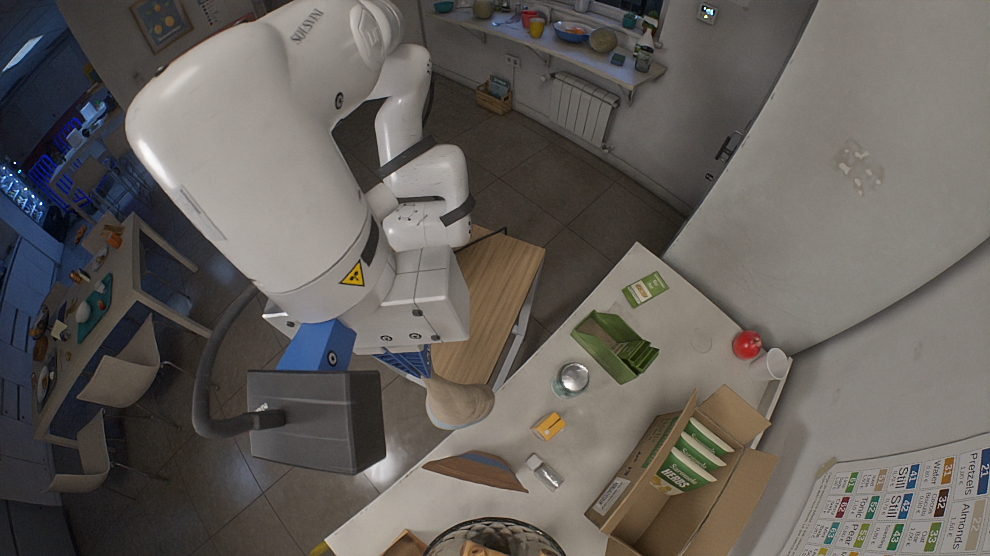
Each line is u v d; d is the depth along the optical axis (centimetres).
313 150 10.6
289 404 12.0
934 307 22.4
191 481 115.1
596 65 139.1
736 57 111.1
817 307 50.8
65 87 165.6
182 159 6.8
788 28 80.9
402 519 53.2
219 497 113.9
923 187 21.0
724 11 98.8
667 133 175.1
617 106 181.9
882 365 30.7
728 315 76.2
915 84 15.1
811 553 20.6
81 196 228.3
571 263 186.5
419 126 51.3
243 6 164.5
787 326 60.7
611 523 37.1
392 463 133.8
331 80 11.3
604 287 79.0
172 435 127.0
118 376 81.6
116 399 82.9
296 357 13.4
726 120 138.9
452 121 255.4
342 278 13.9
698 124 154.4
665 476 48.8
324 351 13.6
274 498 119.2
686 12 113.3
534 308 173.1
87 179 144.8
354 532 50.9
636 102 176.6
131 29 99.5
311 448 11.3
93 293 93.4
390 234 58.3
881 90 20.6
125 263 104.6
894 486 15.3
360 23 12.5
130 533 83.2
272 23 8.3
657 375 67.7
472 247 91.4
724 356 68.8
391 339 20.5
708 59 123.4
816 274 47.7
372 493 125.9
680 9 114.3
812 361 54.4
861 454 25.0
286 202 10.2
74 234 224.6
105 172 163.3
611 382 67.4
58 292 95.4
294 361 13.2
